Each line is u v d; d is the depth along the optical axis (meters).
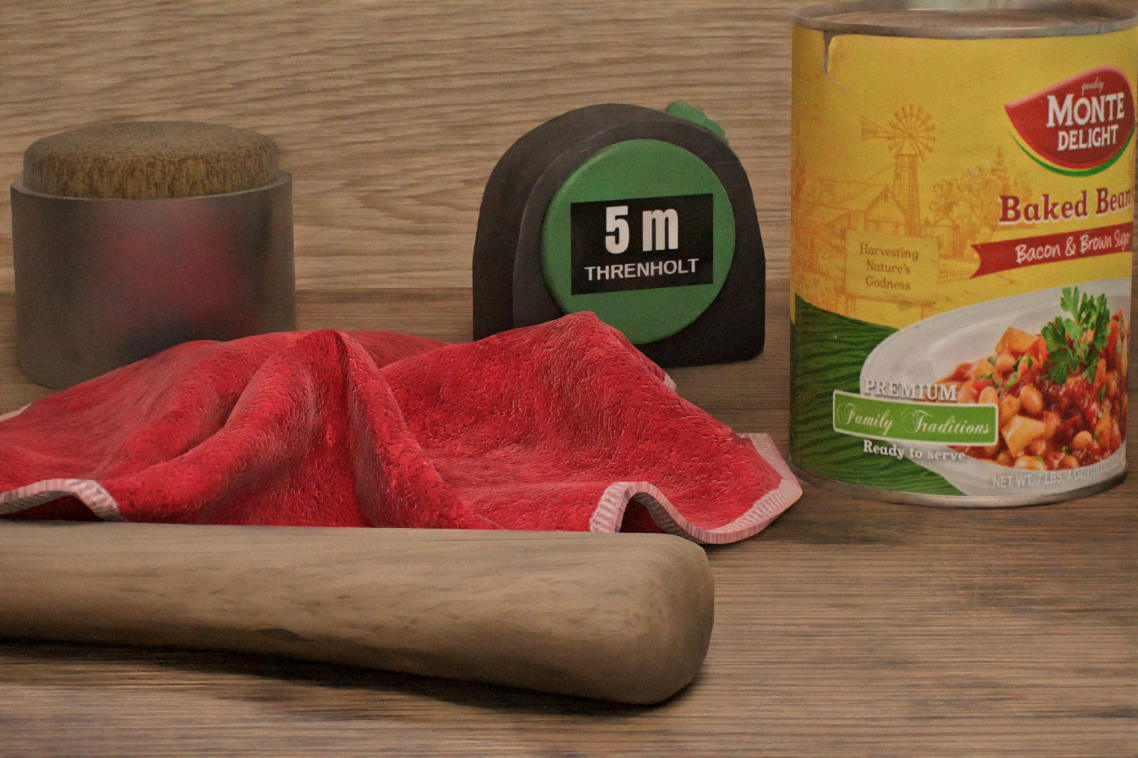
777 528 0.604
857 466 0.627
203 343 0.703
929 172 0.606
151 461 0.614
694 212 0.748
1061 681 0.504
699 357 0.761
